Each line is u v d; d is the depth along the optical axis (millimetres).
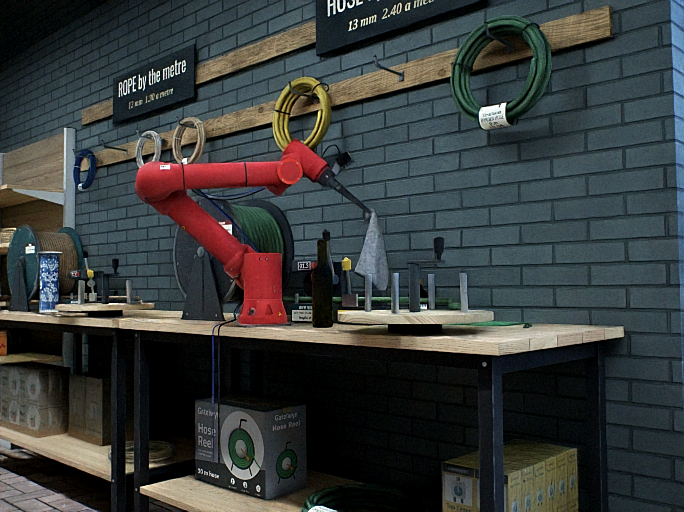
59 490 3177
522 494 1687
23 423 3474
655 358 1895
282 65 2994
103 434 3185
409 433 2472
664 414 1875
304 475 2489
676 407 1854
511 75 2224
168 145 3556
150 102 3669
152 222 3685
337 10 2727
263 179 2144
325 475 2662
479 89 2306
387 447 2540
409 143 2504
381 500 2255
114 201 3972
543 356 1711
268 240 2529
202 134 3216
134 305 2842
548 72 2048
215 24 3340
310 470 2736
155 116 3691
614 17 1996
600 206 2013
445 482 1766
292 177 2159
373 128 2625
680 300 1856
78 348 4086
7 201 4664
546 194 2131
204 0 3408
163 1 3667
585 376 2031
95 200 4130
